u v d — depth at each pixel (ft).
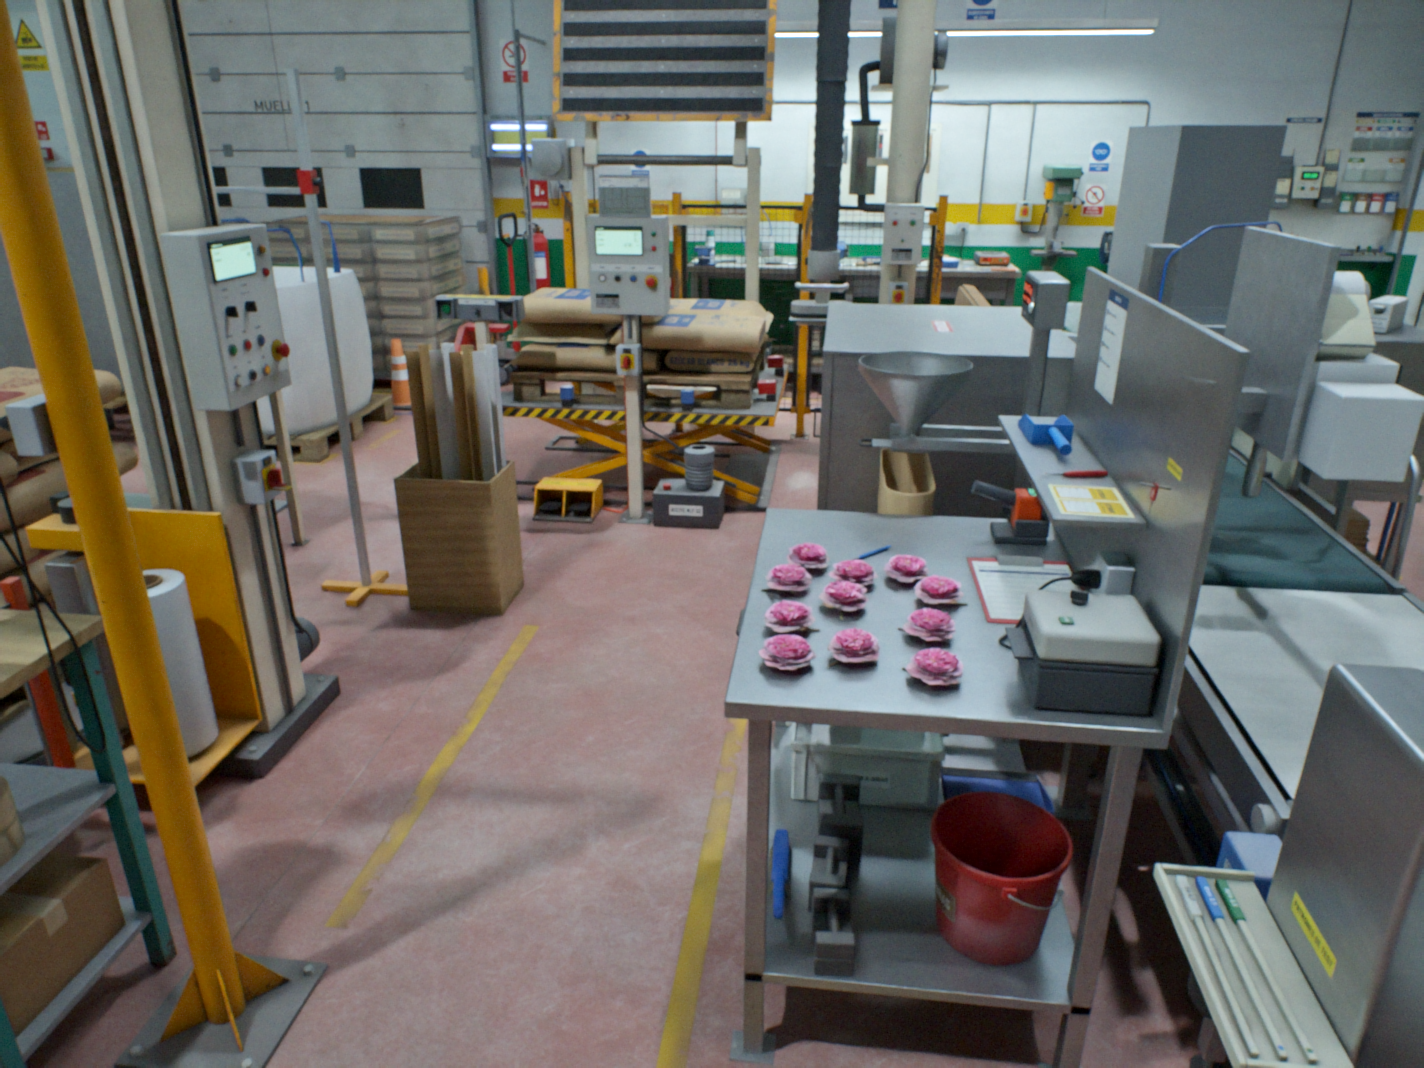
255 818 8.759
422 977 7.111
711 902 7.814
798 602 6.585
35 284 4.816
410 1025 6.727
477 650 11.634
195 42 23.945
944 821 6.614
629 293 14.173
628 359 14.345
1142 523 5.567
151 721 5.776
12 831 5.903
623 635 11.997
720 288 24.808
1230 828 6.068
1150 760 8.540
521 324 16.123
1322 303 6.623
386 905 7.775
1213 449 4.653
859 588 6.481
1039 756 9.679
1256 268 7.645
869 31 20.467
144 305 8.051
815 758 7.691
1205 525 4.725
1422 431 10.614
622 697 10.670
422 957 7.284
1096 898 5.696
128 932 6.813
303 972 7.091
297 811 8.852
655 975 7.135
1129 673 5.197
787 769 8.242
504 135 24.006
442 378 11.838
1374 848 3.697
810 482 17.339
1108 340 6.551
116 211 7.818
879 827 7.554
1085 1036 6.096
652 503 16.155
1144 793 9.138
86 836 8.527
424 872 8.125
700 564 13.997
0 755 9.219
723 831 8.613
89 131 7.585
